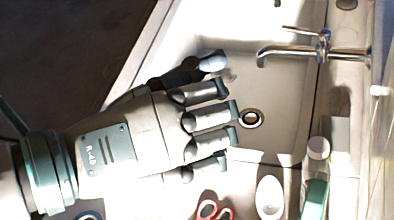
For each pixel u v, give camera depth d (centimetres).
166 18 129.9
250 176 91.9
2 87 252.1
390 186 49.1
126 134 33.2
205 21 146.9
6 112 34.8
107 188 33.8
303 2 132.1
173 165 33.9
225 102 36.8
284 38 143.8
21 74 257.6
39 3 304.6
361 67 108.4
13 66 263.2
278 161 92.8
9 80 255.4
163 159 33.4
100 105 233.3
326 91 104.6
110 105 35.4
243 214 86.4
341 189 87.4
